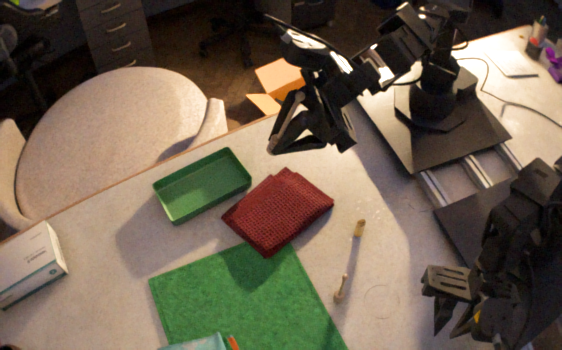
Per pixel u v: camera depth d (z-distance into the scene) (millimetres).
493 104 1089
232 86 2464
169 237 829
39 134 1540
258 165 947
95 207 878
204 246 816
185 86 1666
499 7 3064
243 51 2527
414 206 867
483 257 438
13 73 1573
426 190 880
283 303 733
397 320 707
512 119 1050
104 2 1826
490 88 1139
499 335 350
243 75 2532
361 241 817
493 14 3266
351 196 888
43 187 1367
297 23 2692
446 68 880
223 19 2796
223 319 713
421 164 895
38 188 1365
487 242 434
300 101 522
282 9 2697
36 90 2055
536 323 632
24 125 2345
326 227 840
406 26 463
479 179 877
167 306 728
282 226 819
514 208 397
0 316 680
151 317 717
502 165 938
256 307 729
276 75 2110
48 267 711
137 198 893
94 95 1647
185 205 877
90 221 853
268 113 1909
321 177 922
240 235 824
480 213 807
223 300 737
